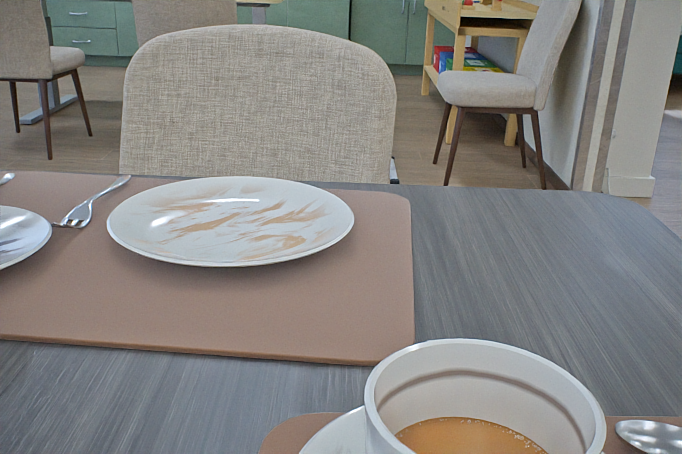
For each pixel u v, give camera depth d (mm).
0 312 424
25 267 483
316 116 1080
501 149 3729
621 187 3032
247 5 3608
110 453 316
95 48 5643
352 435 305
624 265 534
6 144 3465
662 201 3009
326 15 5536
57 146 3465
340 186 689
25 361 382
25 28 3041
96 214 582
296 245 521
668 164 3571
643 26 2792
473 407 293
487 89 2870
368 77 1040
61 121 3949
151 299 446
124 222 527
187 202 591
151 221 549
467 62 4175
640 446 322
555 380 269
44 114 3213
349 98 1057
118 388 362
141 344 396
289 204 597
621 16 2649
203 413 345
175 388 364
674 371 397
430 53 4981
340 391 367
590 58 2756
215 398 357
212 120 1112
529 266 526
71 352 392
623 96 2898
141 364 384
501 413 290
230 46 1096
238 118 1109
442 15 3999
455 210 636
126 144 1111
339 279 484
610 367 398
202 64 1102
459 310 456
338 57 1056
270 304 446
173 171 1120
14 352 390
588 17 2796
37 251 509
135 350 397
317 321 428
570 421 262
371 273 495
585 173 2884
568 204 663
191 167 1120
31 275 472
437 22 5695
